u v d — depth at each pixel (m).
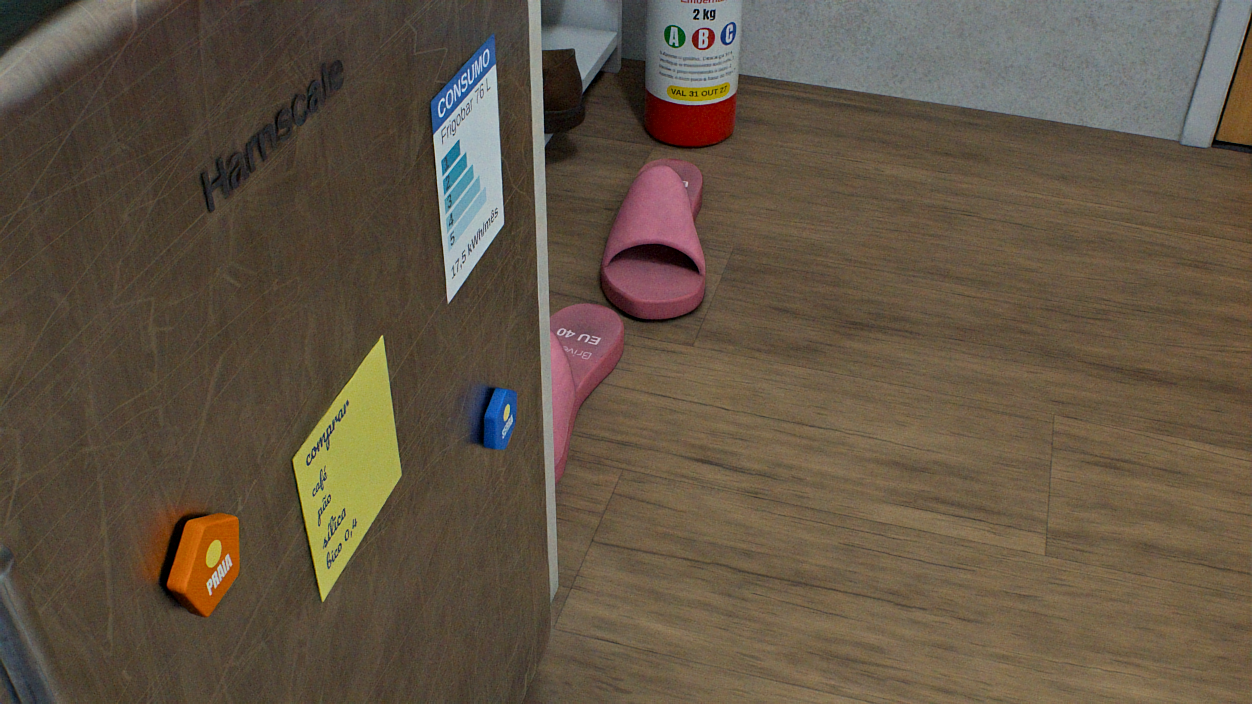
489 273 0.624
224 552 0.404
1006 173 1.487
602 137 1.540
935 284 1.309
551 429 0.883
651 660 0.934
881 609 0.973
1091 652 0.940
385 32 0.464
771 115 1.589
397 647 0.596
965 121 1.586
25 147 0.292
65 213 0.311
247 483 0.428
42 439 0.318
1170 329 1.254
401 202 0.507
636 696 0.908
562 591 0.985
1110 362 1.212
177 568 0.386
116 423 0.348
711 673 0.925
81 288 0.323
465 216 0.577
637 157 1.503
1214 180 1.485
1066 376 1.195
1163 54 1.501
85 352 0.329
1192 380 1.192
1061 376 1.195
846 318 1.262
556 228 1.382
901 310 1.273
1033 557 1.015
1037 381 1.188
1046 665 0.931
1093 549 1.022
